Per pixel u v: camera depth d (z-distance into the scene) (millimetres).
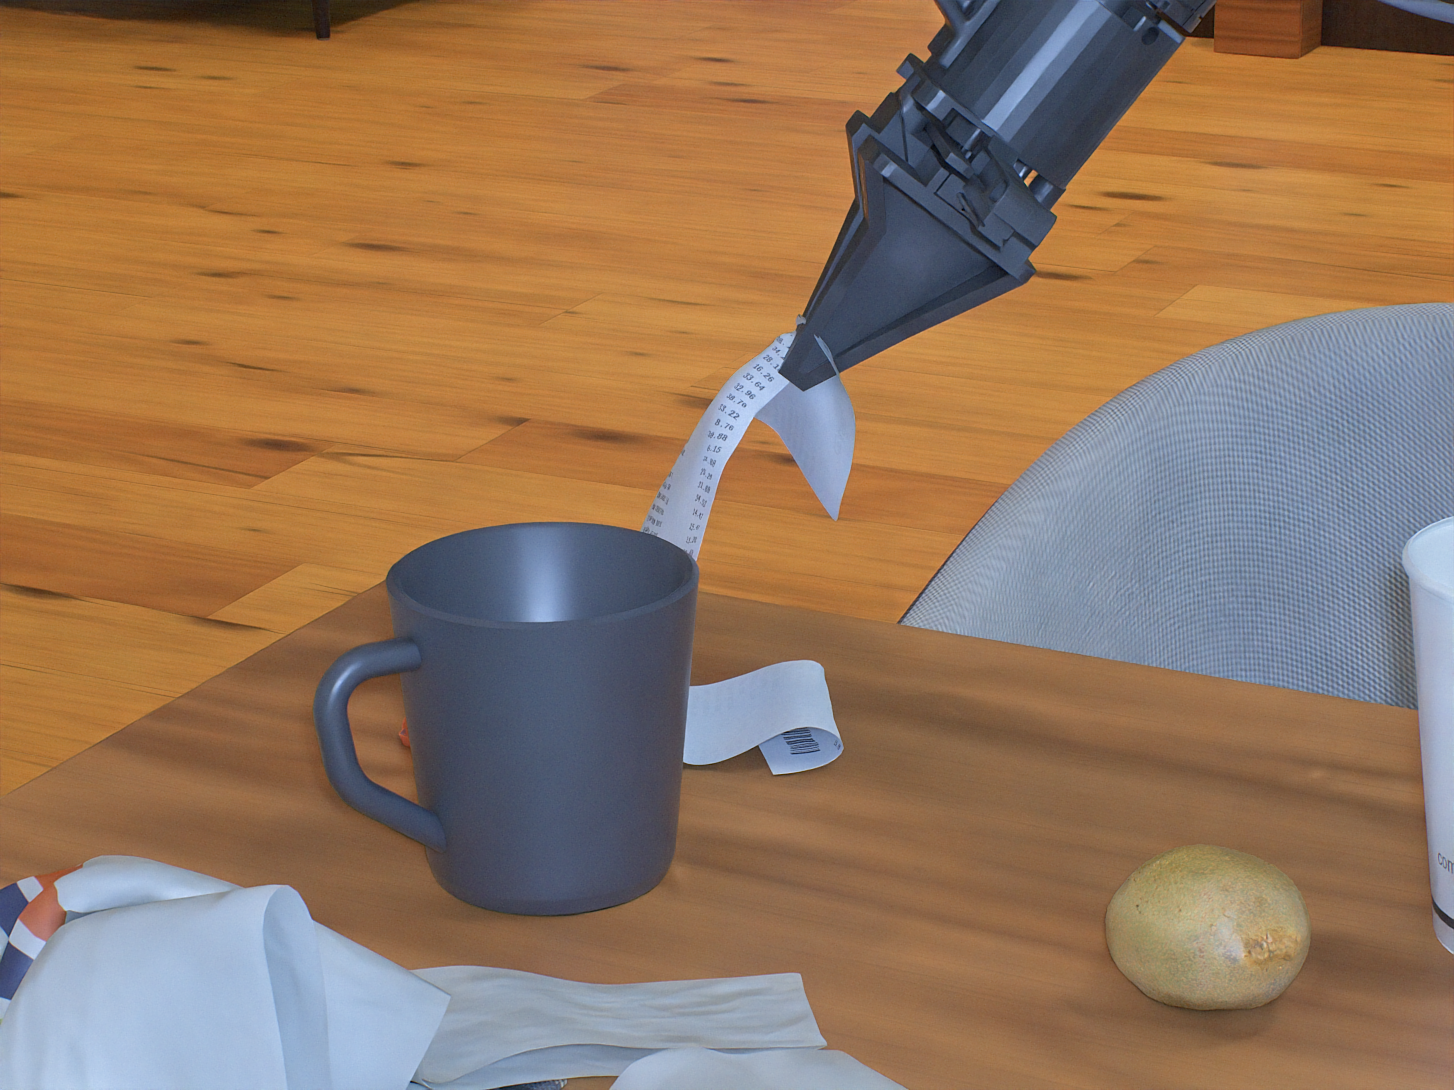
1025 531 1334
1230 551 1387
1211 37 6106
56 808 1030
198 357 4205
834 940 939
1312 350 1386
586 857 947
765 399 1054
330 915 957
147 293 4498
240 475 3756
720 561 3472
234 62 5988
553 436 3881
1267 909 869
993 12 1008
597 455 3812
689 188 5037
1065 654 1144
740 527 3572
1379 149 5246
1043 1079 862
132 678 3177
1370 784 1038
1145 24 999
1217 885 872
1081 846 997
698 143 5326
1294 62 5899
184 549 3523
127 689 3151
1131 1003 901
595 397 4025
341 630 1172
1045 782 1042
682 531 1061
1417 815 1015
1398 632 1389
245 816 1023
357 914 957
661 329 4305
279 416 3965
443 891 971
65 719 3082
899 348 4212
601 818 944
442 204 4957
